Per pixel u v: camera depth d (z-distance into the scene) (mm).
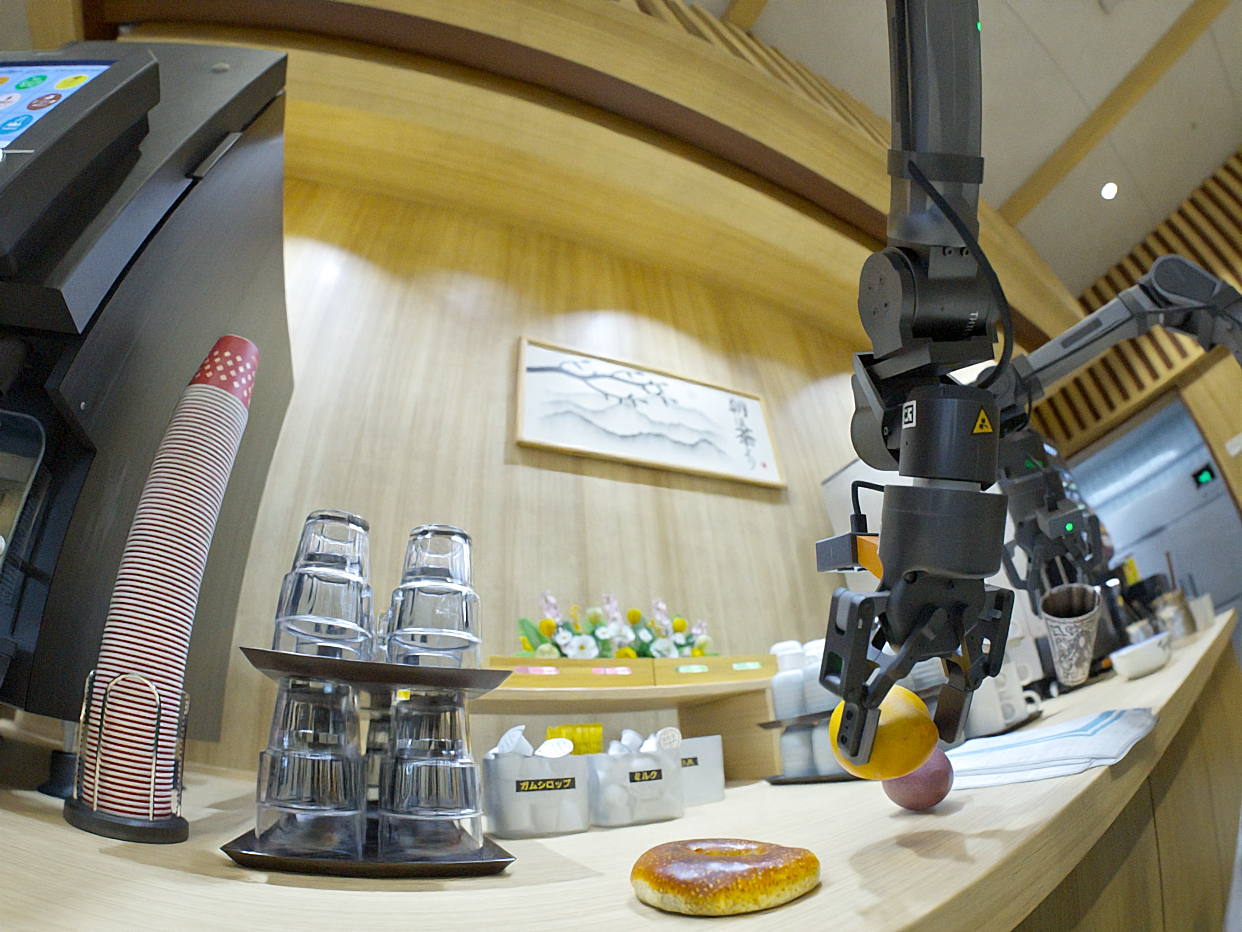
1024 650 1031
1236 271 1572
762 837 367
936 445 253
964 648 261
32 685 222
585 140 1087
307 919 173
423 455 1297
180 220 389
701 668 956
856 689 247
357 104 927
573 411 1561
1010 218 2056
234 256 558
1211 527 2382
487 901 240
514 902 240
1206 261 1749
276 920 162
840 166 1159
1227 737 556
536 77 1035
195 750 742
